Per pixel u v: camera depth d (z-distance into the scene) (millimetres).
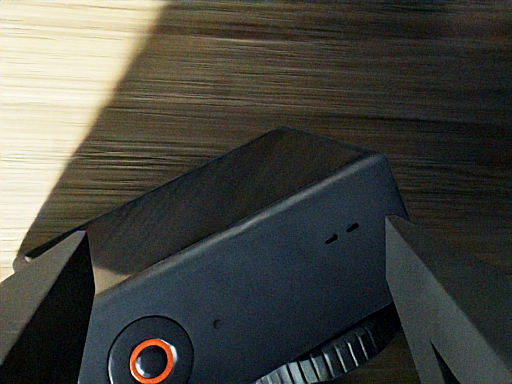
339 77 208
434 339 103
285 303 156
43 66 189
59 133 190
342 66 208
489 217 218
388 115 211
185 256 151
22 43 188
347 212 159
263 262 155
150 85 196
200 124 199
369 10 210
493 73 219
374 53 211
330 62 207
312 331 157
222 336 152
